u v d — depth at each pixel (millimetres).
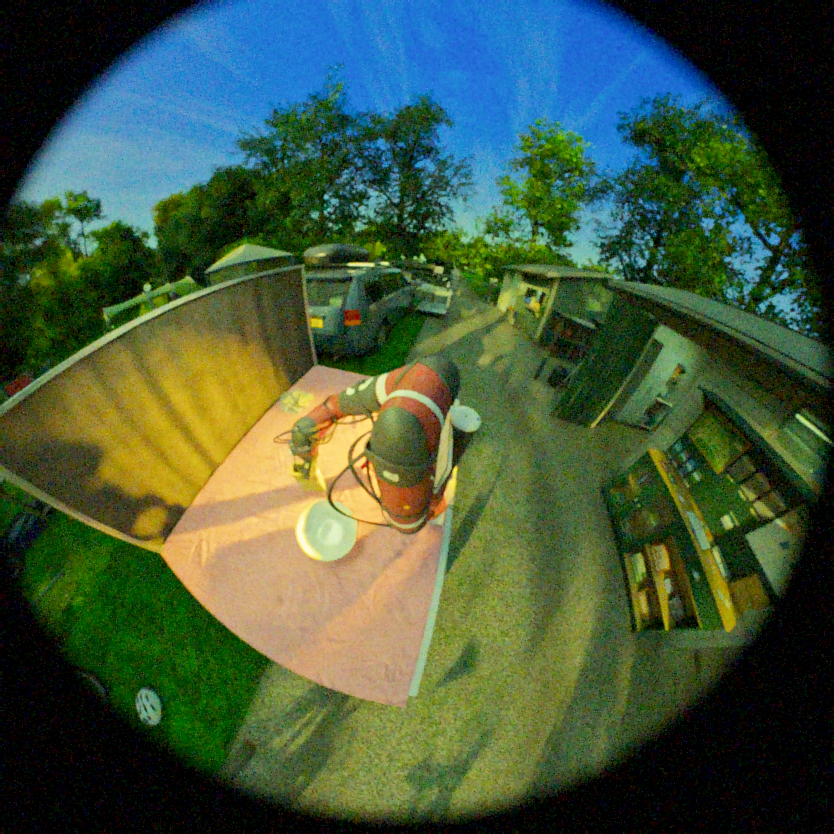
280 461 913
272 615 340
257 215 8743
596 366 1874
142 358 342
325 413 561
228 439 865
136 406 332
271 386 1194
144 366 356
